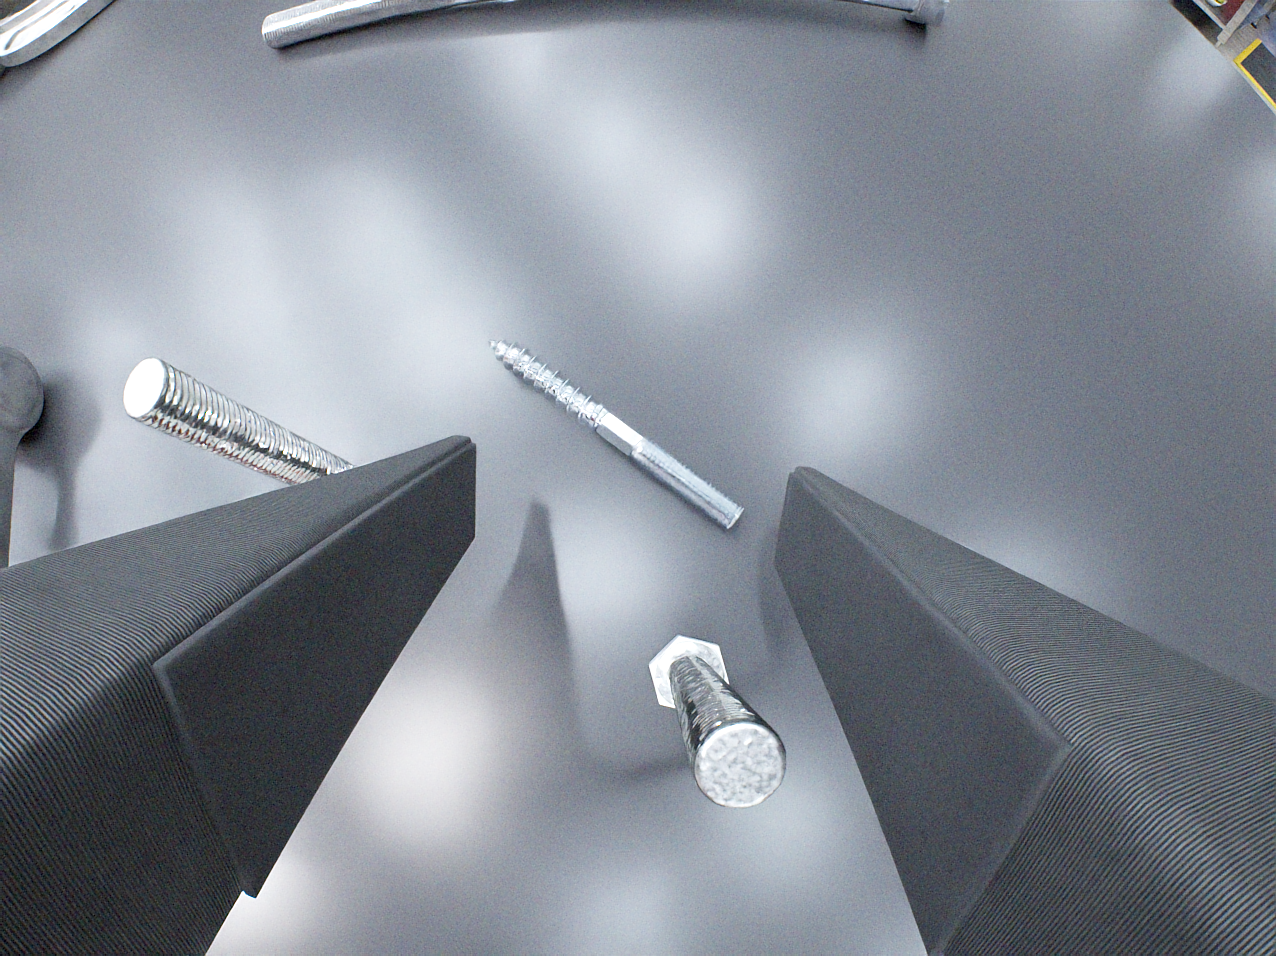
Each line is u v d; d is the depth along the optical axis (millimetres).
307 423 155
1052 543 140
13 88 241
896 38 186
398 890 125
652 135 174
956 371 152
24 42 222
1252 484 140
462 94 182
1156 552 138
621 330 158
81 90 216
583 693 137
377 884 125
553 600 142
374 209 171
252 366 160
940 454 147
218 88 196
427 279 164
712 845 127
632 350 156
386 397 156
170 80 204
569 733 135
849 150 171
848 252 162
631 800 130
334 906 123
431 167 174
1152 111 181
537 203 169
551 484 149
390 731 135
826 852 125
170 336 165
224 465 153
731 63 182
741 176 169
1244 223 167
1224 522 138
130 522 150
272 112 188
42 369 167
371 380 157
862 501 79
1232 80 196
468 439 99
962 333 155
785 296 159
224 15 215
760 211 166
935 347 154
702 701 70
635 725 135
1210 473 142
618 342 157
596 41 186
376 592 61
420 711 137
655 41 186
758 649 138
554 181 170
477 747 134
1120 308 156
